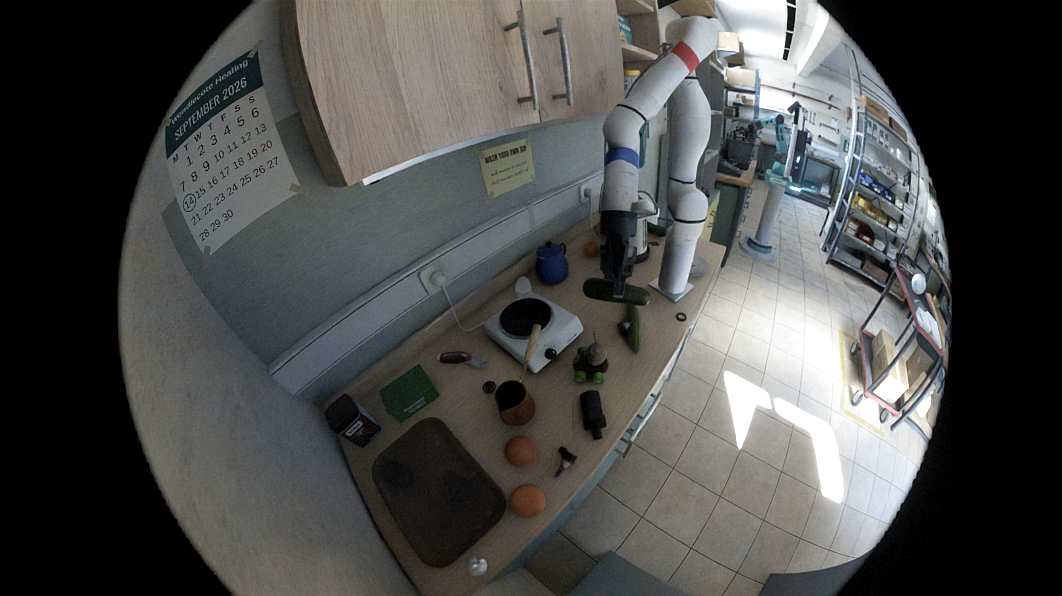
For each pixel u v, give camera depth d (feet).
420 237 2.099
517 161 2.475
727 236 6.585
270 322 1.377
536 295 2.524
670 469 3.578
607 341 2.210
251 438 0.807
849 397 3.163
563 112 1.422
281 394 1.403
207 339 0.809
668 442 3.929
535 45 1.049
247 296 1.191
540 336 2.124
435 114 0.928
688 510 3.007
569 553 2.908
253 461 0.714
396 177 1.728
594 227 3.835
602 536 3.026
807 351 4.374
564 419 1.753
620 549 2.820
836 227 6.065
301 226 1.355
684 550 2.558
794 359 4.354
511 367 2.165
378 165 0.868
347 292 1.796
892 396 1.989
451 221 2.257
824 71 5.280
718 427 3.875
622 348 2.128
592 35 1.246
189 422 0.413
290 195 1.210
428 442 1.725
